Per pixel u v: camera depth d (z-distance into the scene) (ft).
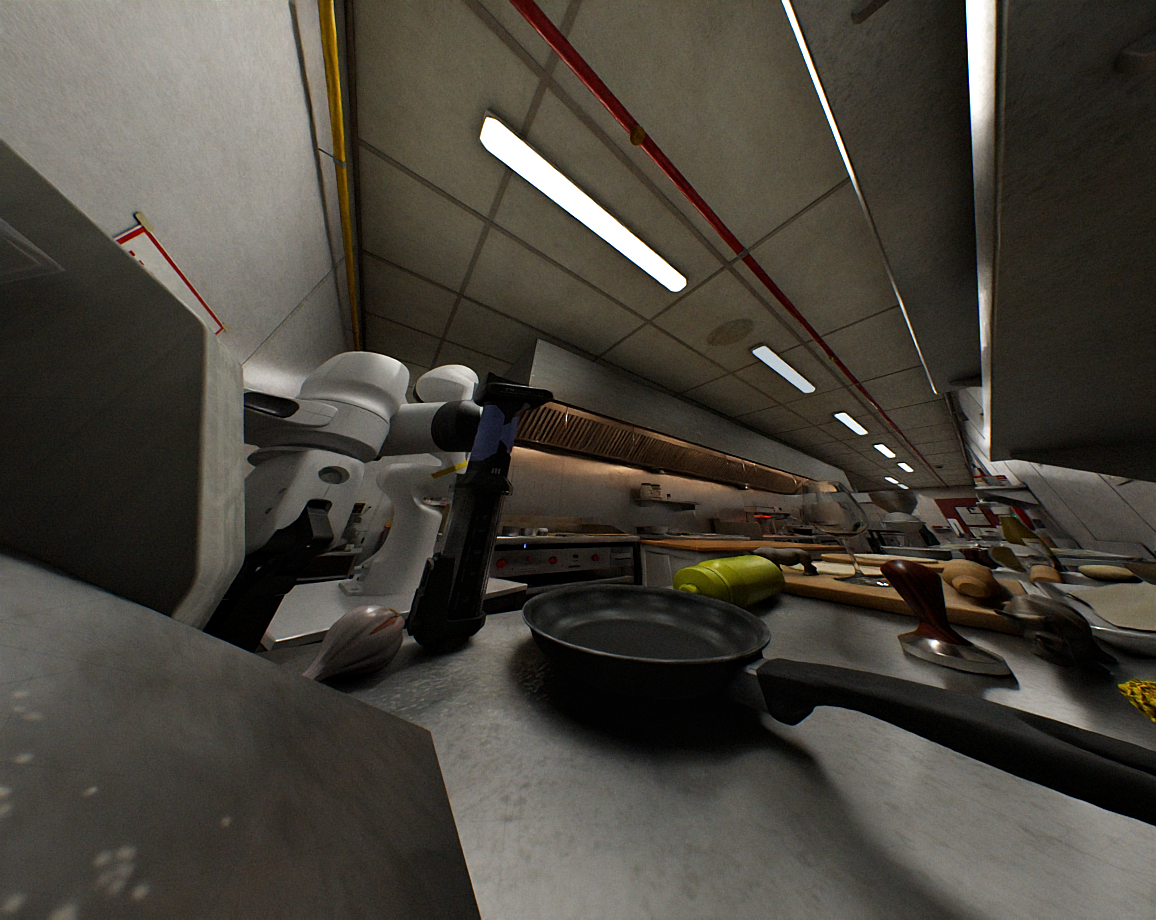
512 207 4.321
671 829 0.312
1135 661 0.767
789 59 2.892
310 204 3.344
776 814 0.332
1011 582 1.619
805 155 3.633
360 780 0.272
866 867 0.282
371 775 0.284
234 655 0.330
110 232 1.714
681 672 0.498
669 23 2.703
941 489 29.309
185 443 0.391
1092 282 0.903
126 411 0.372
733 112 3.271
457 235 4.766
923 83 1.141
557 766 0.389
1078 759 0.264
